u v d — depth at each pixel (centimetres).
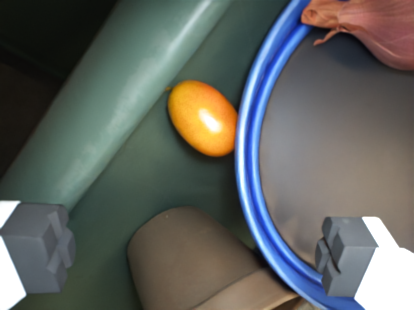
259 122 17.4
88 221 20.8
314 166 19.3
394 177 20.2
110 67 12.6
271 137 18.6
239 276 21.2
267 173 19.2
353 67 18.0
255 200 18.7
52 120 13.9
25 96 90.9
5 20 59.2
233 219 32.0
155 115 17.4
